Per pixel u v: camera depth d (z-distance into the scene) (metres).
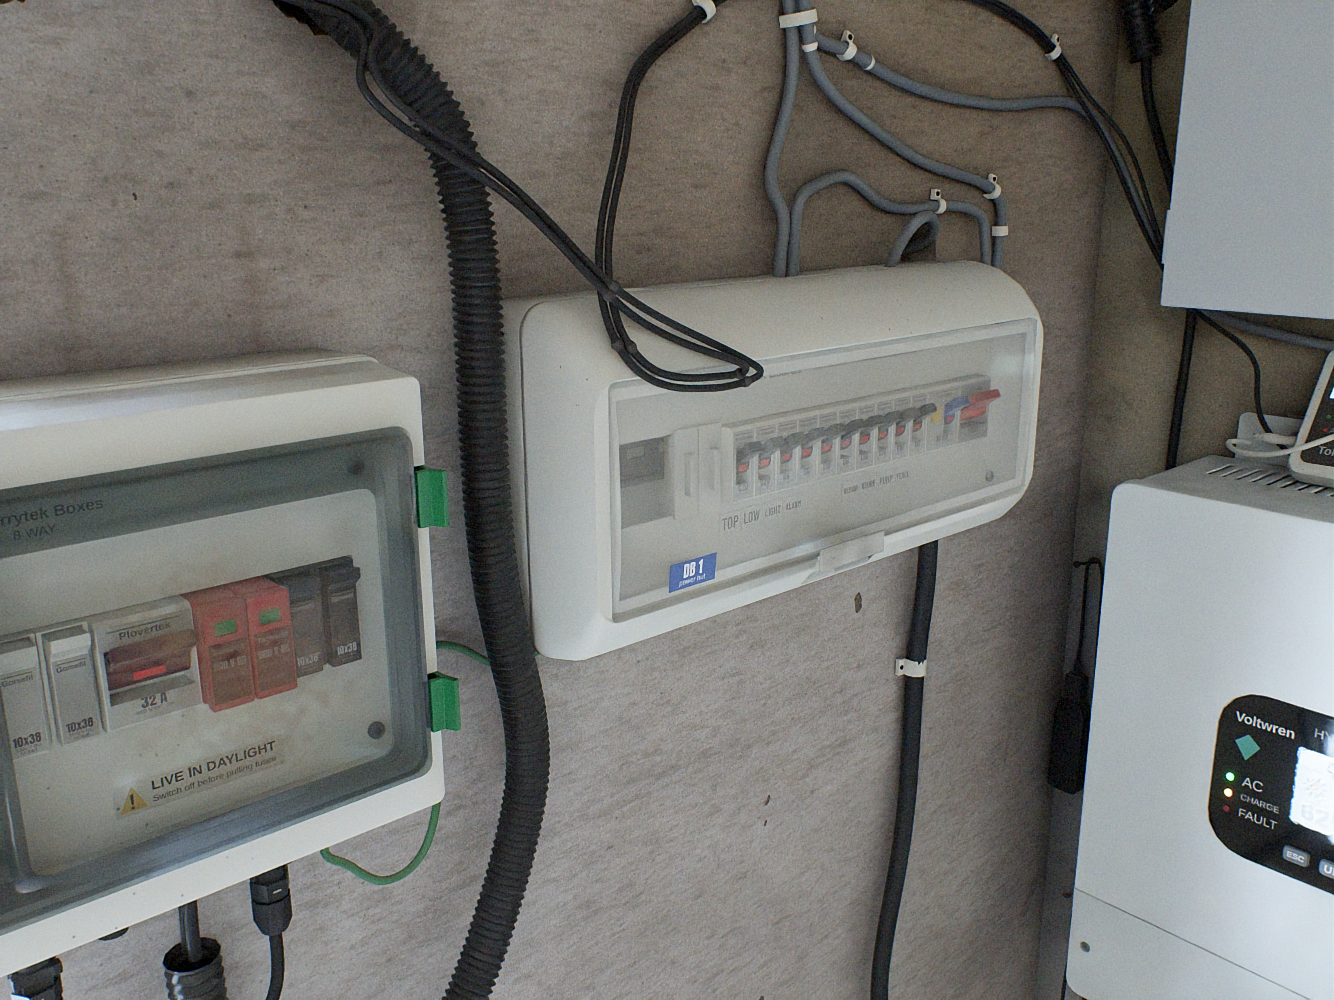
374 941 0.659
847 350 0.688
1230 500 0.829
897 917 0.969
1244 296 0.869
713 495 0.669
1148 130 0.982
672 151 0.691
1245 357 0.955
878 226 0.827
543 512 0.613
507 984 0.732
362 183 0.568
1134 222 1.004
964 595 0.992
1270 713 0.828
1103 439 1.065
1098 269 1.035
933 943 1.072
